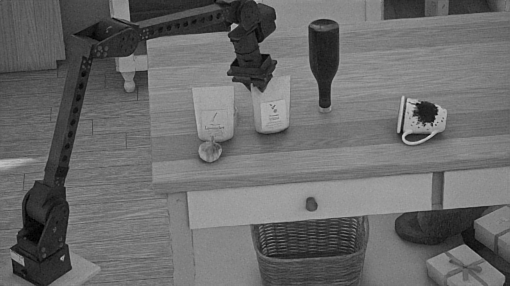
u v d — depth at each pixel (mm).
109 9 5622
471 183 3537
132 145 5063
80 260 3247
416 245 4147
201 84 3829
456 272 3948
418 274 4036
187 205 3518
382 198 3541
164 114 3712
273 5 5176
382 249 4138
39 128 5183
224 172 3479
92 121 5207
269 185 3495
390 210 3561
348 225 4079
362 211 3557
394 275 4037
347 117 3662
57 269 3183
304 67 3880
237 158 3527
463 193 3551
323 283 3942
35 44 5487
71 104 3080
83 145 5077
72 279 3191
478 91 3739
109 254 4544
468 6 5545
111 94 5359
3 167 4982
